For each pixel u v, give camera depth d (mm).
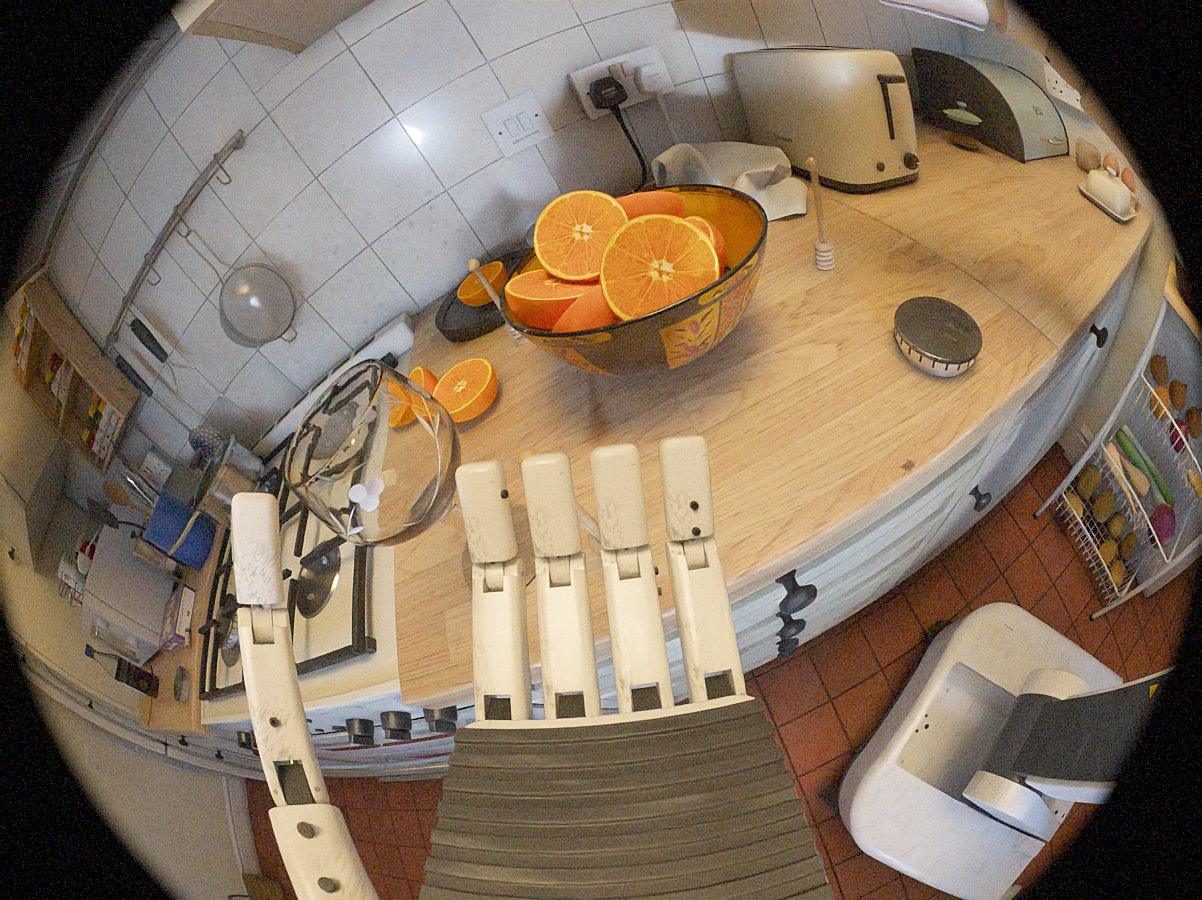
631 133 518
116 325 342
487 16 323
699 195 296
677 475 114
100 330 342
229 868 606
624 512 115
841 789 498
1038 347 183
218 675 392
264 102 289
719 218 295
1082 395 487
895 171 334
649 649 102
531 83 424
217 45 156
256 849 883
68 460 421
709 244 209
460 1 291
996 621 436
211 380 561
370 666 301
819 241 306
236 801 1034
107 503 578
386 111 390
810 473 229
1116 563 387
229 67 205
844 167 351
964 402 201
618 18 363
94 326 326
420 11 284
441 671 250
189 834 557
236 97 254
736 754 67
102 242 245
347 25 257
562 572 118
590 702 95
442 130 443
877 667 772
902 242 301
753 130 466
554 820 57
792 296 317
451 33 329
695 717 78
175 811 591
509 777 68
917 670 558
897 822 333
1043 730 173
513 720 86
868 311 275
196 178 309
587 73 412
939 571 815
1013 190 270
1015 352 193
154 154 223
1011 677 365
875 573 527
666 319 211
